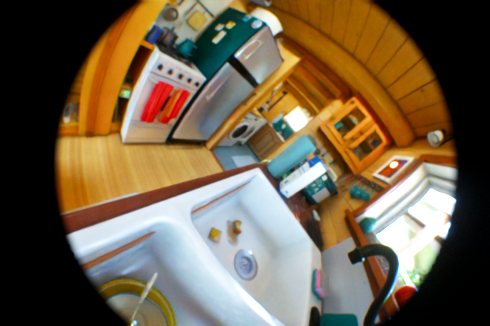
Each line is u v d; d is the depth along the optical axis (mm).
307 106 3223
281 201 593
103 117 662
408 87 460
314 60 1260
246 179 485
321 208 1117
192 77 937
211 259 196
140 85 699
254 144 3491
